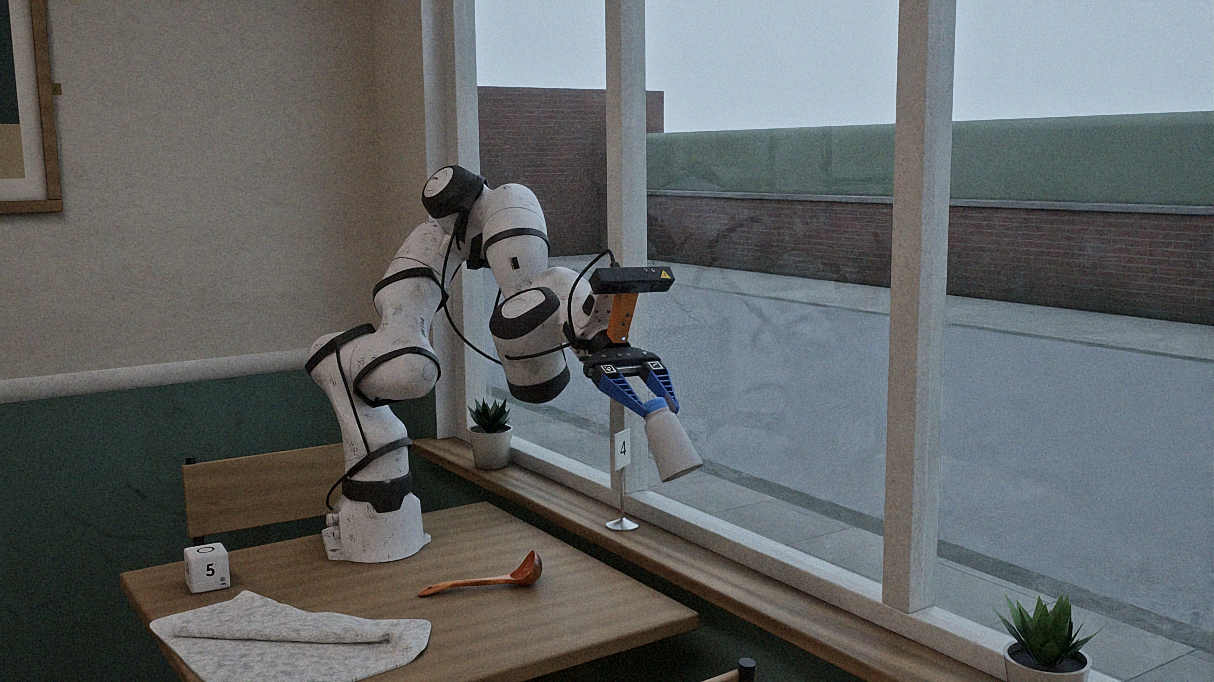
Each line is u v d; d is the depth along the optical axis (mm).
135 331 2527
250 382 2684
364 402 1940
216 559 1825
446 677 1516
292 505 2399
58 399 2457
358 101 2743
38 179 2372
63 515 2492
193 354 2603
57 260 2421
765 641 1723
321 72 2684
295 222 2695
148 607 1766
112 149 2453
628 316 1631
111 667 2590
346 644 1613
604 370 1595
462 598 1787
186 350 2593
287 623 1665
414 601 1777
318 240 2732
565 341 1710
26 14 2322
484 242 1894
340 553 1968
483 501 2490
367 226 2796
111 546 2556
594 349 1654
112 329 2499
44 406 2443
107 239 2471
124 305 2507
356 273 2796
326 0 2669
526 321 1685
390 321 1930
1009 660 1285
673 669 1937
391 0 2636
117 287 2494
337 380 1938
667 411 1559
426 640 1623
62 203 2412
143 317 2532
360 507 1950
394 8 2627
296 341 2734
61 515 2490
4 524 2429
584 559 1954
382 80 2725
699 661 1871
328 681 1499
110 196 2463
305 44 2655
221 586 1834
